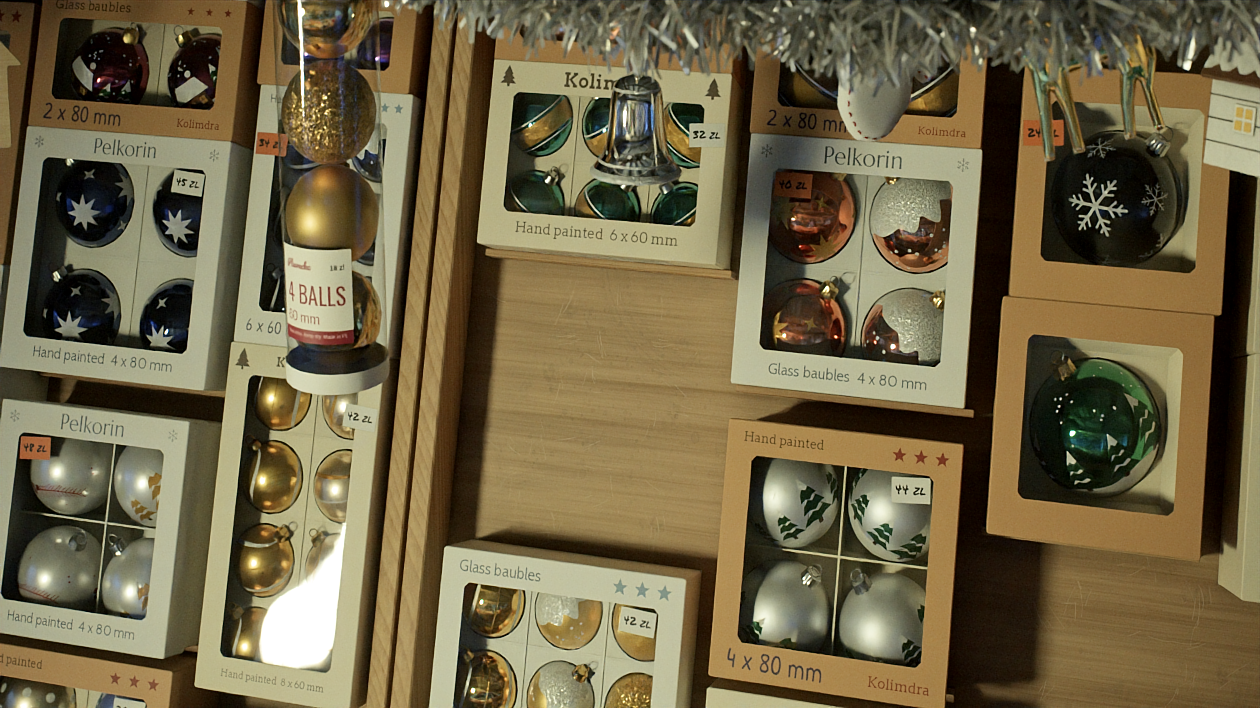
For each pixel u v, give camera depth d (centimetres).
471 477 141.6
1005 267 133.0
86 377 147.9
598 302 140.5
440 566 140.0
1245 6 61.9
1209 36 61.8
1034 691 129.2
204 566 143.1
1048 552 130.0
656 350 139.0
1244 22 62.4
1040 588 129.9
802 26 65.5
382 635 135.8
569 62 135.5
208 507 143.1
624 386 139.3
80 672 138.0
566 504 139.4
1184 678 126.8
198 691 141.0
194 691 140.2
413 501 136.3
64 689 141.7
